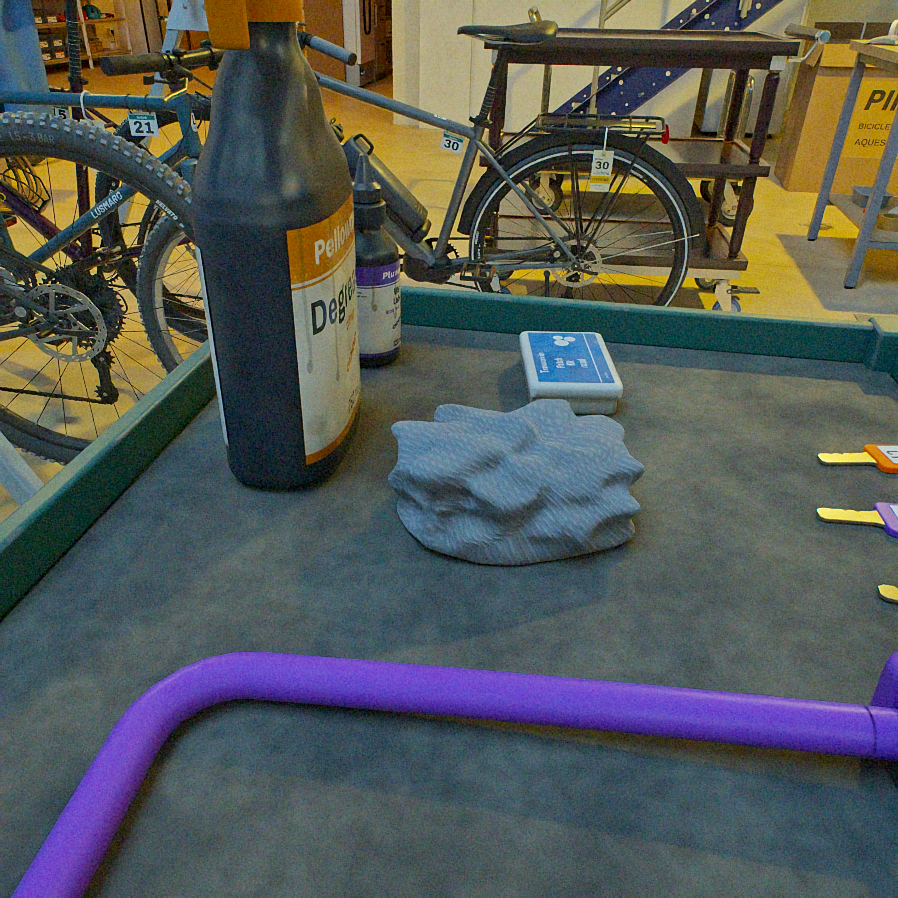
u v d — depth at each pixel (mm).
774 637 306
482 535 331
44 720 265
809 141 4610
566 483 331
